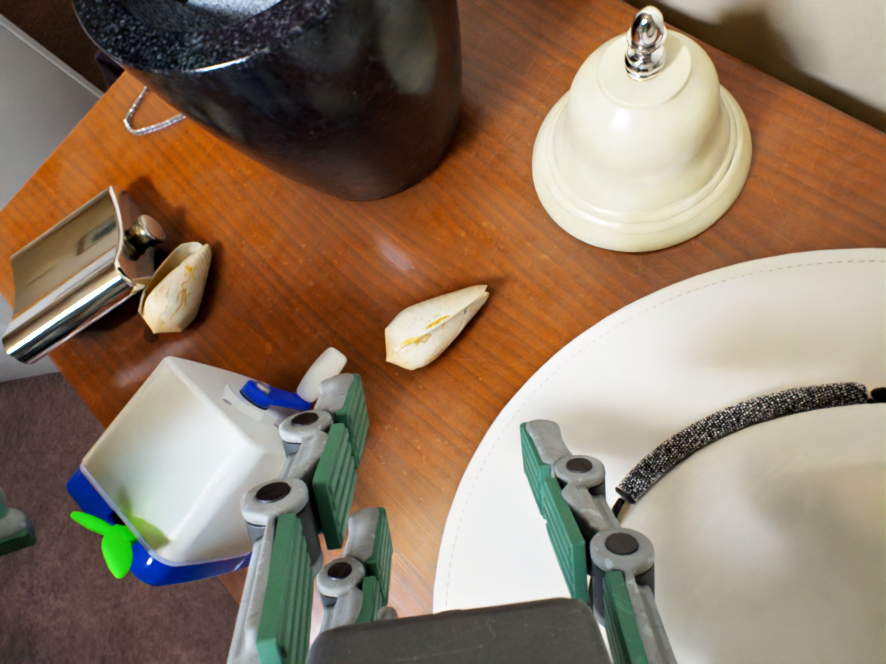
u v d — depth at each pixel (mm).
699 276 291
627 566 137
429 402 316
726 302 285
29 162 1194
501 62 354
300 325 348
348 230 355
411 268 338
